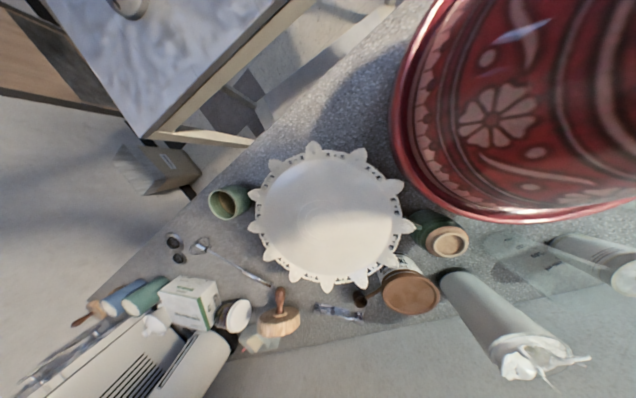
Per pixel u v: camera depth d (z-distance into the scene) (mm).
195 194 1519
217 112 1225
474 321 204
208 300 419
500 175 118
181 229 409
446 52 118
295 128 266
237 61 269
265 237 275
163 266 479
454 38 114
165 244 443
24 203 730
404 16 194
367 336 380
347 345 389
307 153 209
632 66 63
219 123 1249
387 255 230
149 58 269
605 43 66
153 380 475
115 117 1289
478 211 167
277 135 276
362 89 227
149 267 498
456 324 302
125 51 275
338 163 211
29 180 776
